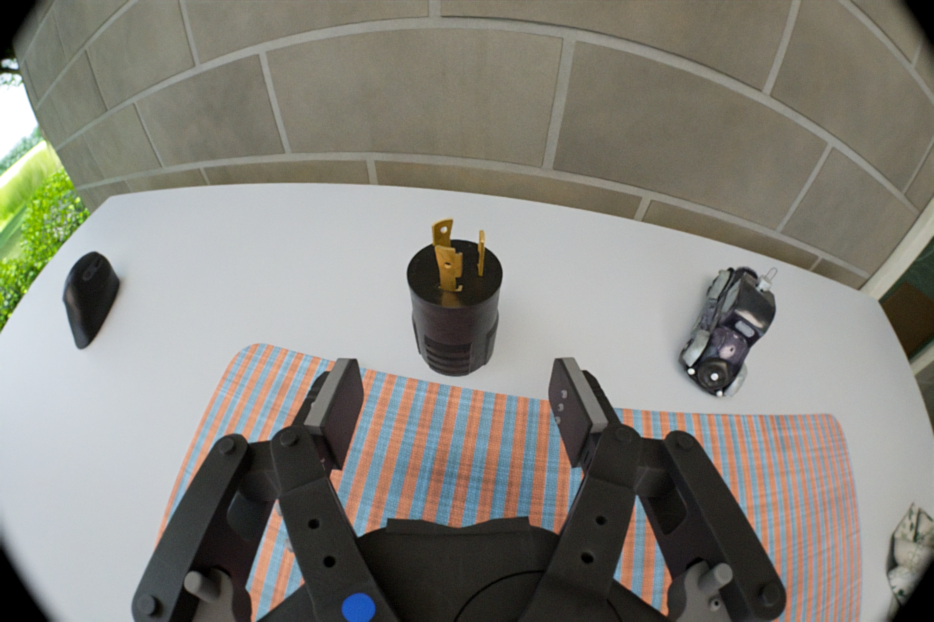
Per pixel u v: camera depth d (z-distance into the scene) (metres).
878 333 0.225
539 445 0.171
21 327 0.176
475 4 0.251
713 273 0.275
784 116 0.239
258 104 0.369
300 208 0.318
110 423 0.144
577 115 0.335
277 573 0.113
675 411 0.184
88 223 0.344
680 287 0.259
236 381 0.185
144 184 0.519
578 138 0.358
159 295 0.233
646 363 0.208
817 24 0.130
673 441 0.072
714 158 0.322
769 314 0.156
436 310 0.148
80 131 0.373
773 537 0.115
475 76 0.321
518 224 0.304
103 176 0.504
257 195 0.342
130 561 0.087
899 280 0.301
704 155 0.324
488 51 0.295
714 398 0.188
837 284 0.285
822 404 0.174
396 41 0.295
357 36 0.291
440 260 0.137
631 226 0.314
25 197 3.099
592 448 0.082
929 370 0.429
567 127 0.350
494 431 0.176
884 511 0.088
